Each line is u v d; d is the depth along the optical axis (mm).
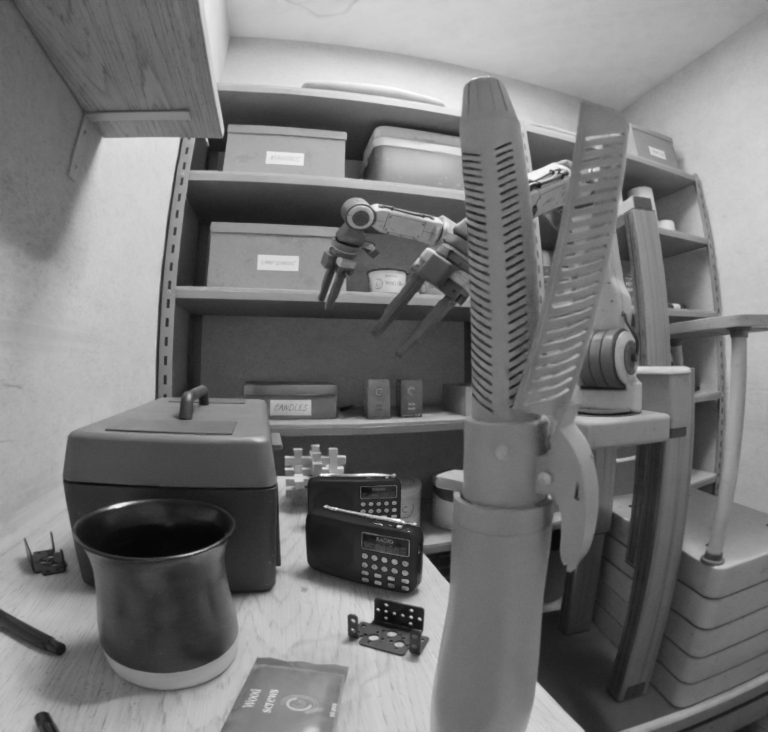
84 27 313
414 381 1154
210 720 156
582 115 124
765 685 475
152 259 891
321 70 1563
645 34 1319
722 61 1248
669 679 551
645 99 1746
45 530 369
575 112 1851
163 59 390
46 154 397
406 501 1101
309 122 1259
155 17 322
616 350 594
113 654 176
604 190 146
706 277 1500
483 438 144
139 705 156
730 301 1377
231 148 1103
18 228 363
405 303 577
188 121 529
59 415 465
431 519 1223
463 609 135
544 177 578
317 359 1424
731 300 1372
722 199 1389
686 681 510
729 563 546
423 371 1502
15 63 292
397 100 1171
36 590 249
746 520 701
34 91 341
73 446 290
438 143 1277
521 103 1772
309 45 1567
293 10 1372
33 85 335
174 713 156
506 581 129
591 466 133
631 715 521
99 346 609
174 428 346
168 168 946
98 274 597
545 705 166
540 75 1736
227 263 1057
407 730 159
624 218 790
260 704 162
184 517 275
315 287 1101
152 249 885
